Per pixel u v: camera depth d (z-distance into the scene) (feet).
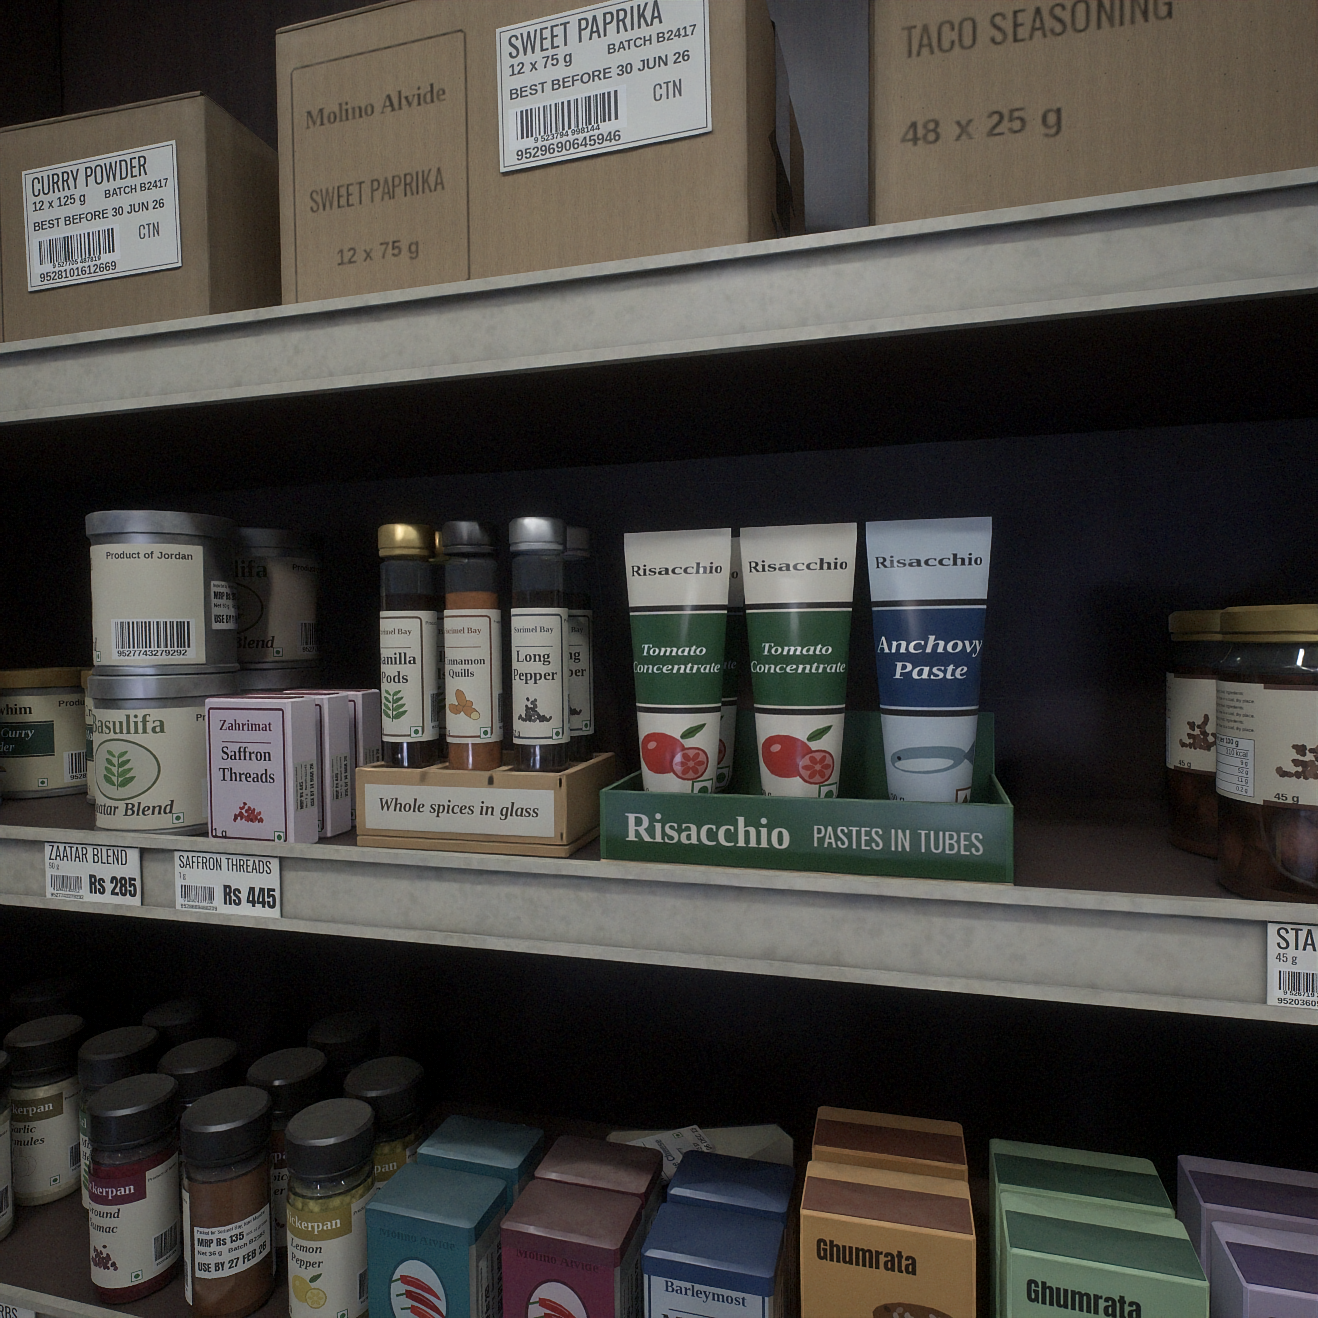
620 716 2.057
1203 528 1.722
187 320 1.372
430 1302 1.358
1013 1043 1.844
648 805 1.288
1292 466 1.678
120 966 2.436
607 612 2.059
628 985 2.072
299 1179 1.438
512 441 1.786
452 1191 1.414
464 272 1.355
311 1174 1.430
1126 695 1.767
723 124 1.233
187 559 1.528
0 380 1.497
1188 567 1.731
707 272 1.164
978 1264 1.612
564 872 1.228
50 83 2.460
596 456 1.945
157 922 2.440
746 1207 1.377
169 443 1.764
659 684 1.315
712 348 1.150
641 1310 1.424
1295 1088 1.707
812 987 1.955
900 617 1.235
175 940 2.425
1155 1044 1.771
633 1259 1.357
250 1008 2.364
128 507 2.425
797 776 1.248
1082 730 1.791
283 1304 1.537
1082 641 1.786
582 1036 2.107
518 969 2.147
